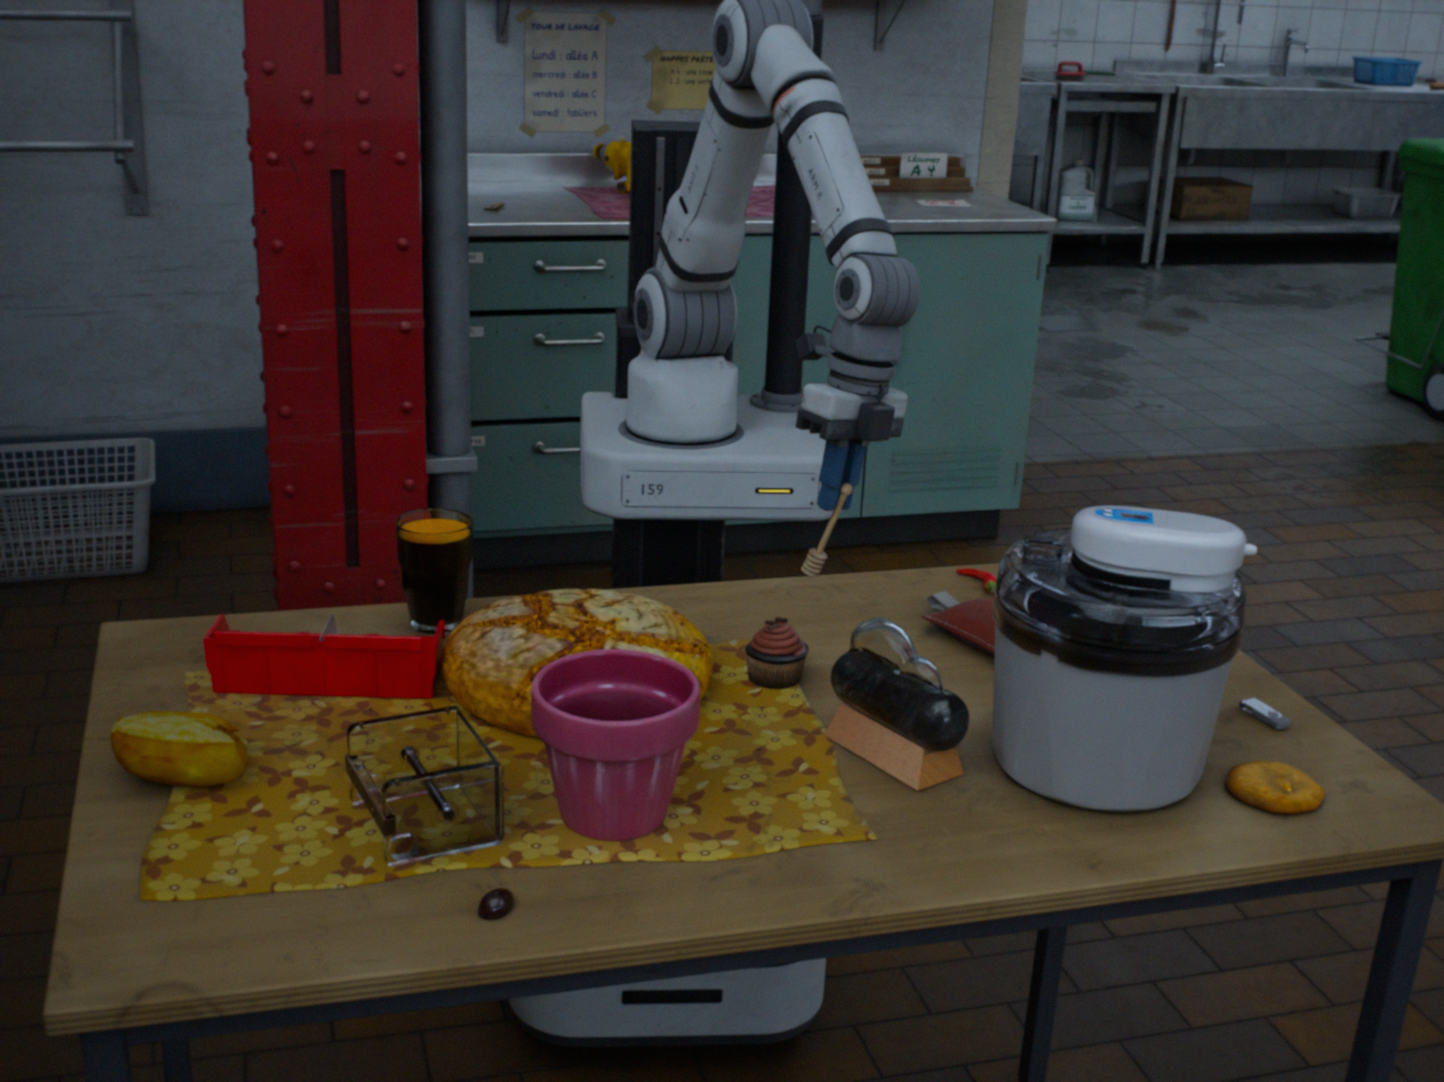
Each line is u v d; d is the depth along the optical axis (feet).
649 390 7.030
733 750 5.159
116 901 4.247
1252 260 27.437
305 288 10.268
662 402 7.021
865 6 14.418
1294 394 19.587
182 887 4.313
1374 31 28.169
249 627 5.863
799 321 7.547
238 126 13.392
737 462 6.992
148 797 4.740
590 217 12.588
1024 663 4.830
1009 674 4.914
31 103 12.913
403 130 10.085
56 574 12.840
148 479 12.762
